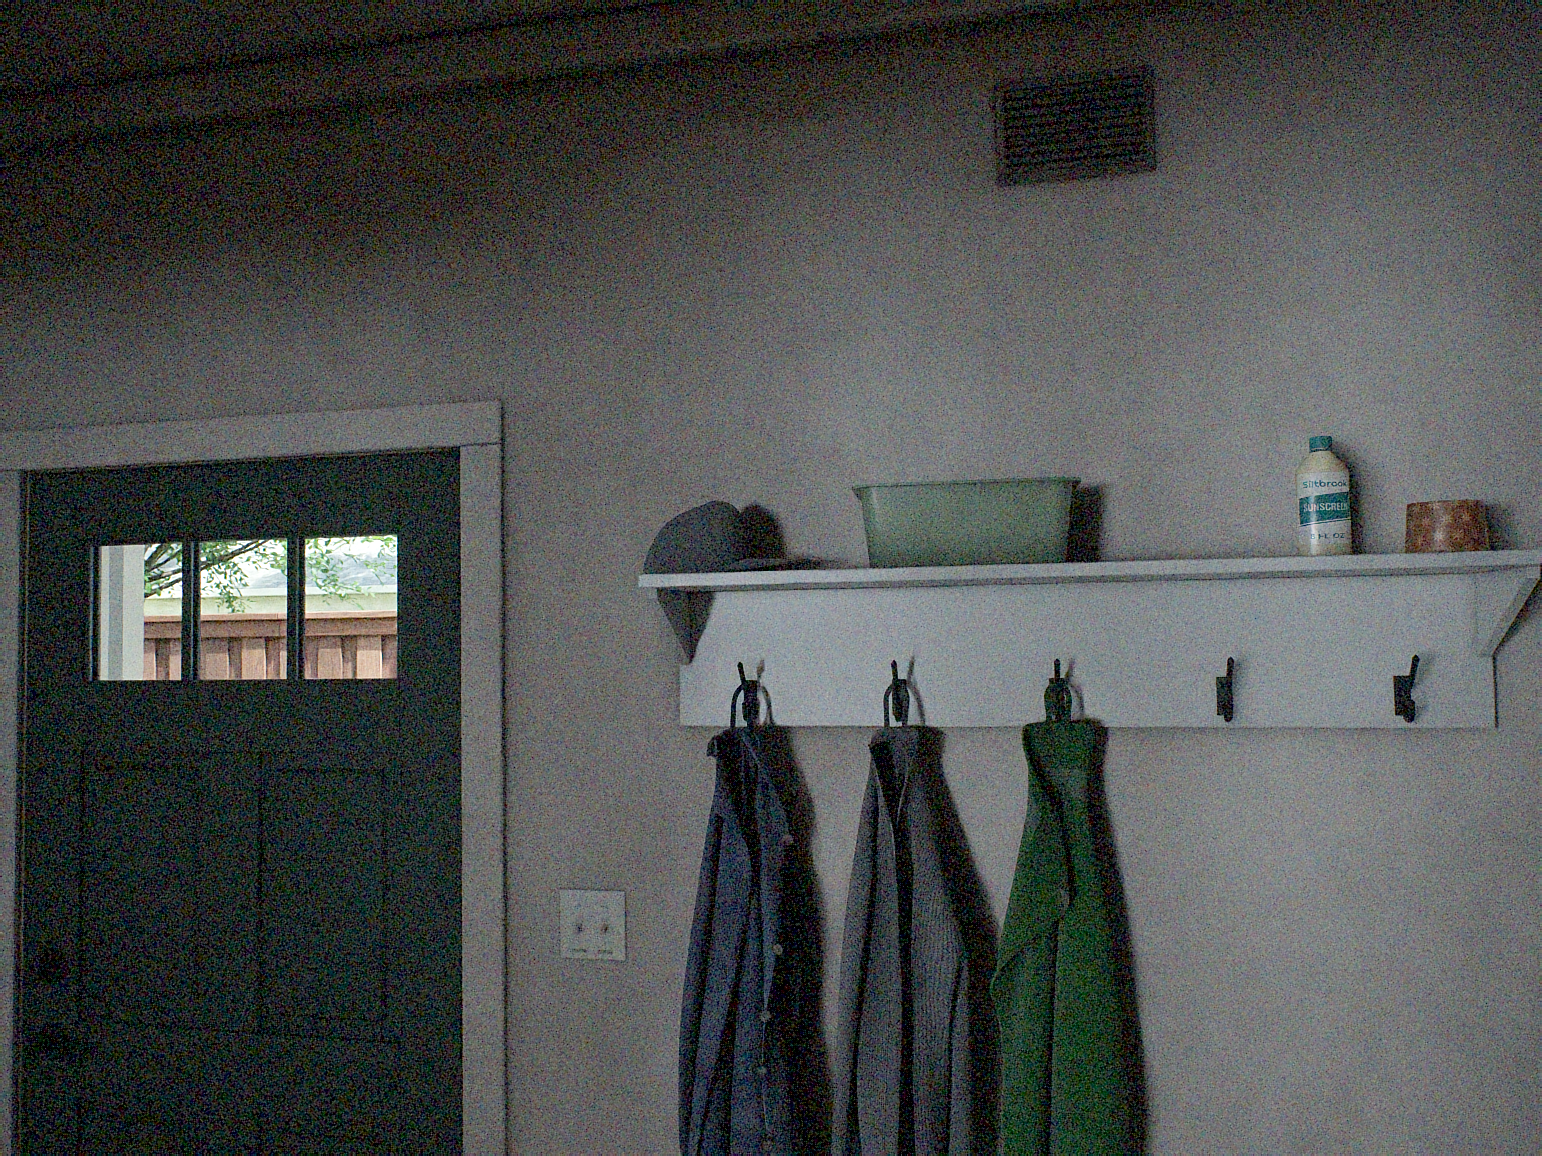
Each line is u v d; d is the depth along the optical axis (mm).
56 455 2166
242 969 2057
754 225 1901
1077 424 1774
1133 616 1726
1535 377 1637
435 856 1983
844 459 1852
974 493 1612
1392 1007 1643
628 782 1908
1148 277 1760
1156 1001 1713
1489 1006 1616
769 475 1878
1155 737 1729
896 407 1837
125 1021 2116
